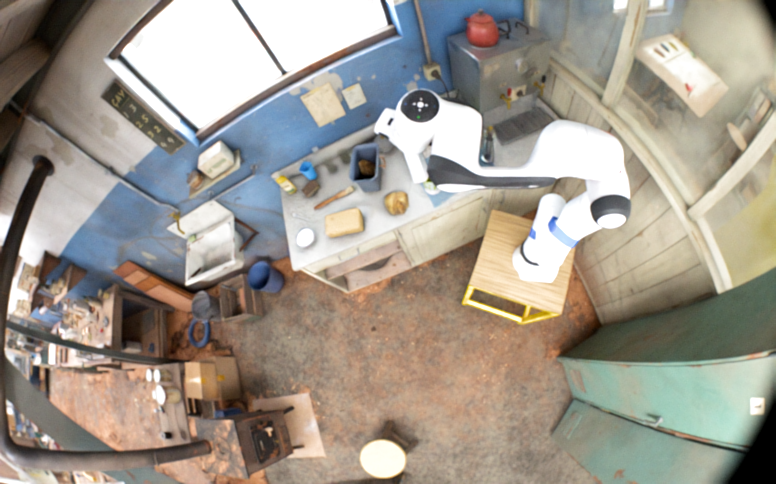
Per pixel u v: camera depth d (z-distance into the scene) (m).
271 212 1.761
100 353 1.324
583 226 0.524
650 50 0.850
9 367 0.357
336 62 1.053
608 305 1.044
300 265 1.234
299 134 1.298
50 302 1.823
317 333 1.912
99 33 0.551
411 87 1.217
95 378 2.681
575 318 1.257
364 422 1.475
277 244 2.128
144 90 0.870
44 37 0.386
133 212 1.354
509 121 1.141
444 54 1.085
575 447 0.619
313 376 1.758
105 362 1.514
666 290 0.550
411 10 0.876
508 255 1.018
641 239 0.707
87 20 0.482
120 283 1.997
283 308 2.113
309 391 1.710
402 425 1.384
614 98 0.660
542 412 1.071
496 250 1.050
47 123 0.663
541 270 0.867
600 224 0.401
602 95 0.749
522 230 1.037
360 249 1.301
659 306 0.594
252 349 2.032
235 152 1.246
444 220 1.282
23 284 1.139
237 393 1.814
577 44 1.069
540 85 0.986
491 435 1.137
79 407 2.561
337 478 1.296
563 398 1.050
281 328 2.035
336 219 1.197
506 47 0.824
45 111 0.628
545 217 0.692
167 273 2.065
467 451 1.139
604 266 1.048
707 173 0.900
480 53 0.855
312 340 1.899
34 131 0.652
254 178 1.461
